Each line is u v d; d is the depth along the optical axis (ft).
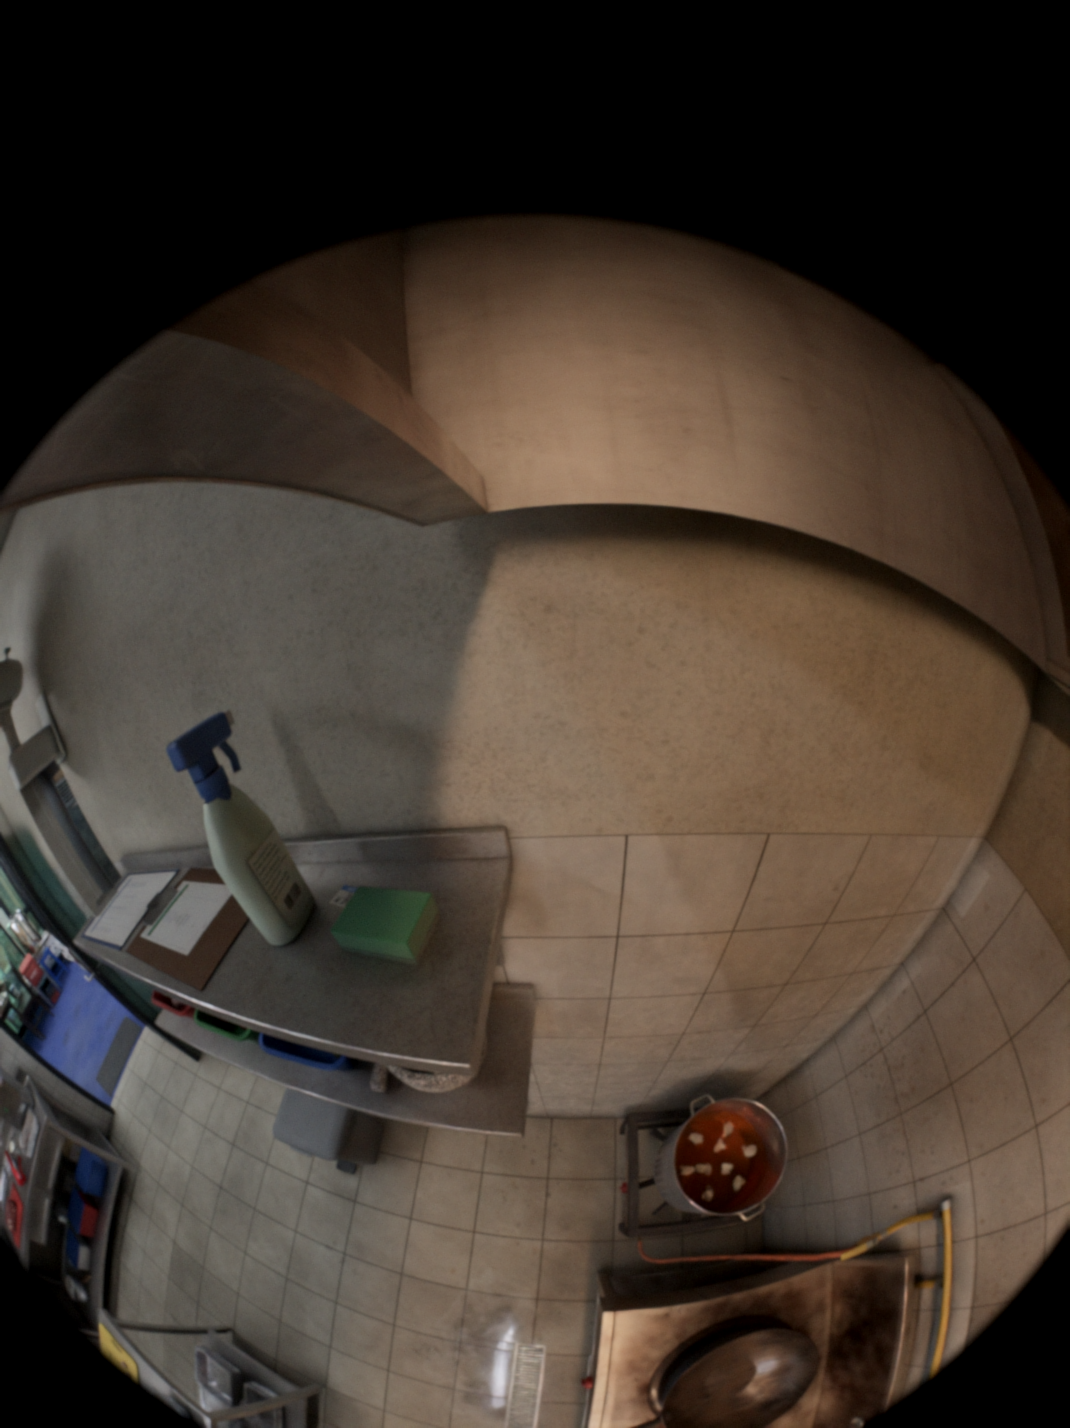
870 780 1.166
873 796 1.210
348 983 1.136
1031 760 0.671
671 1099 4.064
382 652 1.084
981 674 0.662
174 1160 3.530
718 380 0.274
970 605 0.408
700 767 1.270
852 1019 2.588
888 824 1.281
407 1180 4.191
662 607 0.930
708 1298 1.402
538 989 2.323
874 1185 1.478
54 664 0.789
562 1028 2.685
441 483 0.396
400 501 0.439
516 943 2.022
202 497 0.554
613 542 0.815
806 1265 1.384
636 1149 3.571
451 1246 3.383
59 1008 5.617
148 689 1.089
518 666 1.105
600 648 1.043
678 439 0.441
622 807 1.418
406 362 0.282
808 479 0.413
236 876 1.036
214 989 1.112
